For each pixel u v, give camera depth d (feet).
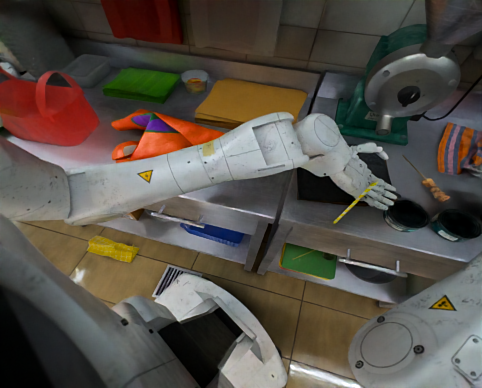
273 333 3.941
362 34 2.265
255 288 4.335
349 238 1.936
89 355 0.370
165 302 3.084
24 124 2.220
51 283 0.356
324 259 3.874
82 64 3.356
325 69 2.636
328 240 2.140
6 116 2.171
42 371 0.239
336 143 1.303
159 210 2.649
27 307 0.301
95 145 2.466
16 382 0.233
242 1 2.074
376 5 2.057
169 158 1.217
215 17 2.280
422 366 0.618
